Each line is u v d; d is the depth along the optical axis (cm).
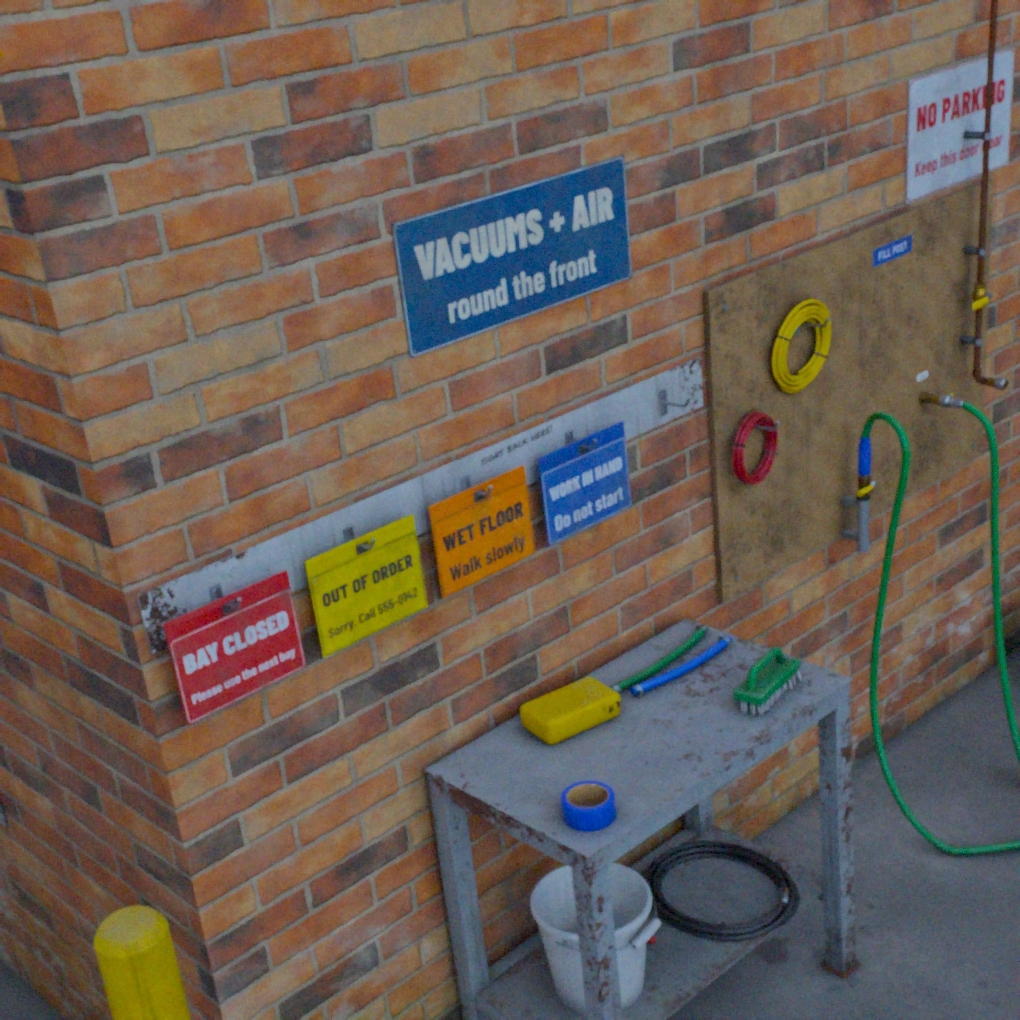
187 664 256.7
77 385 234.8
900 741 437.2
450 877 315.3
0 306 242.5
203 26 234.4
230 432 256.0
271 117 246.4
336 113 254.7
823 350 360.1
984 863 384.9
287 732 281.6
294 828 288.9
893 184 369.5
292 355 260.8
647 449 332.1
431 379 283.8
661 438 334.4
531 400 303.5
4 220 229.7
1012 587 465.7
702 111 316.4
